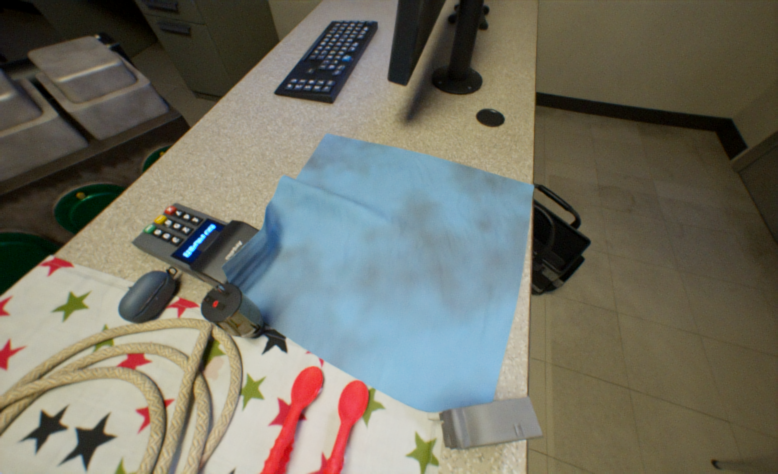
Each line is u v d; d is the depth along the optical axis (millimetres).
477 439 263
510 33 845
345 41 786
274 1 2182
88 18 2271
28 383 336
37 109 777
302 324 388
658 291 1402
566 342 1273
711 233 1583
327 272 429
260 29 2166
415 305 402
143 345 363
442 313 396
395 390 344
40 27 2836
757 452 1084
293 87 669
